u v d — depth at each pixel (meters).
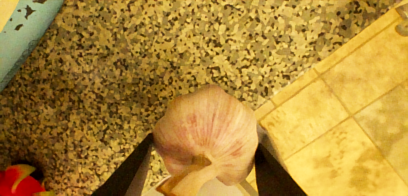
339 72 1.001
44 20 0.181
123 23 0.195
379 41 0.957
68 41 0.206
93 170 0.224
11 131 0.232
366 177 1.057
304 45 0.176
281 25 0.176
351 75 0.996
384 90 0.985
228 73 0.189
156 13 0.190
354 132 1.032
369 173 1.052
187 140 0.103
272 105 1.069
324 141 1.059
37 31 0.183
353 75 0.994
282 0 0.173
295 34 0.176
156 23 0.191
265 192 0.110
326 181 1.088
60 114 0.220
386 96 0.988
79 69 0.209
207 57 0.189
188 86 0.196
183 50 0.191
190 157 0.108
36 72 0.216
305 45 0.176
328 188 1.093
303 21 0.173
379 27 0.949
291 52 0.178
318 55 0.176
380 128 1.013
